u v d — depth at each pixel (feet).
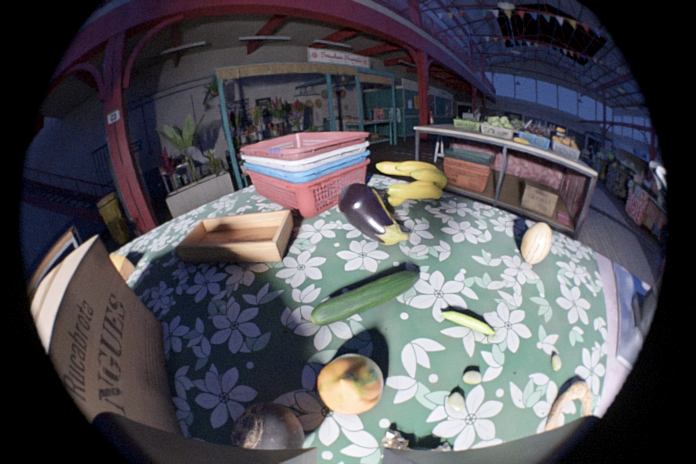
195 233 1.576
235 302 1.046
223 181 9.974
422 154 15.194
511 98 51.161
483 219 1.580
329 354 0.770
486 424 0.330
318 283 1.170
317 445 0.396
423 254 1.299
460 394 0.499
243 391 0.582
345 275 1.211
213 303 1.029
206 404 0.476
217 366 0.670
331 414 0.520
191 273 1.272
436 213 1.750
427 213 1.766
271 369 0.697
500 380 0.478
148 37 2.992
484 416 0.367
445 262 1.200
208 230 1.761
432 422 0.427
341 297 0.919
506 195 6.323
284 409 0.430
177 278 1.214
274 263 1.355
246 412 0.410
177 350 0.692
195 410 0.428
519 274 0.961
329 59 11.287
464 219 1.615
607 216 4.394
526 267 0.990
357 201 1.353
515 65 41.957
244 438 0.290
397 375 0.646
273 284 1.178
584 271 0.722
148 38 3.049
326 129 23.964
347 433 0.443
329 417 0.508
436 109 29.149
